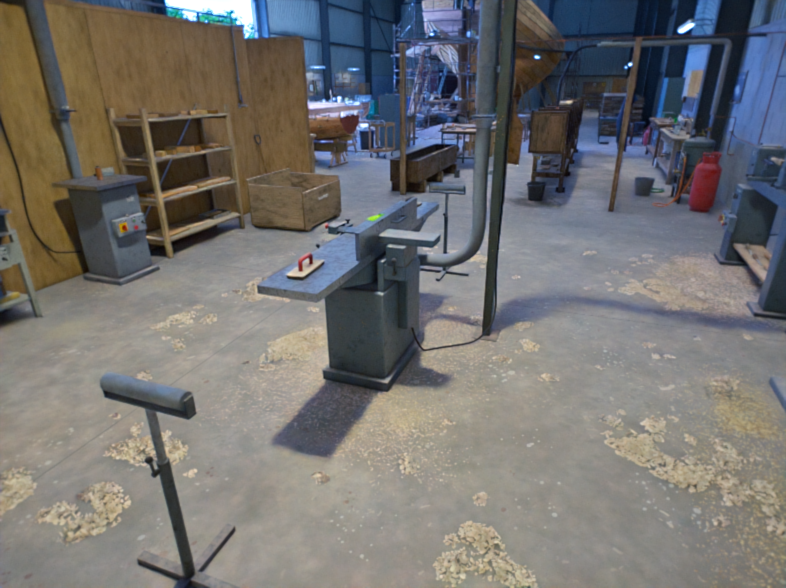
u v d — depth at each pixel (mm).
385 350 2918
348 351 2998
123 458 2463
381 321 2833
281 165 8630
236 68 6519
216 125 6361
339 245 2801
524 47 19678
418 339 3449
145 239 4843
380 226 2734
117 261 4582
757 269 4223
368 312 2842
